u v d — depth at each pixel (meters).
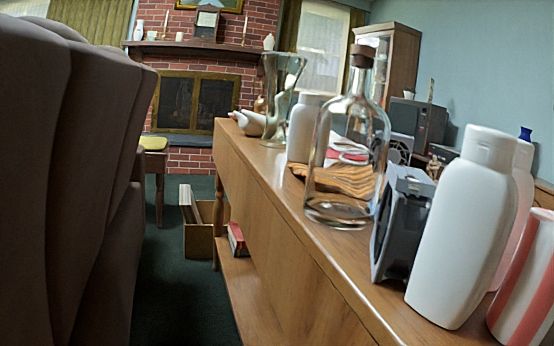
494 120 2.087
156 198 1.785
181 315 1.154
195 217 1.543
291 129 0.664
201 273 1.477
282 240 0.434
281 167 0.618
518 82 1.788
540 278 0.149
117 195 0.979
